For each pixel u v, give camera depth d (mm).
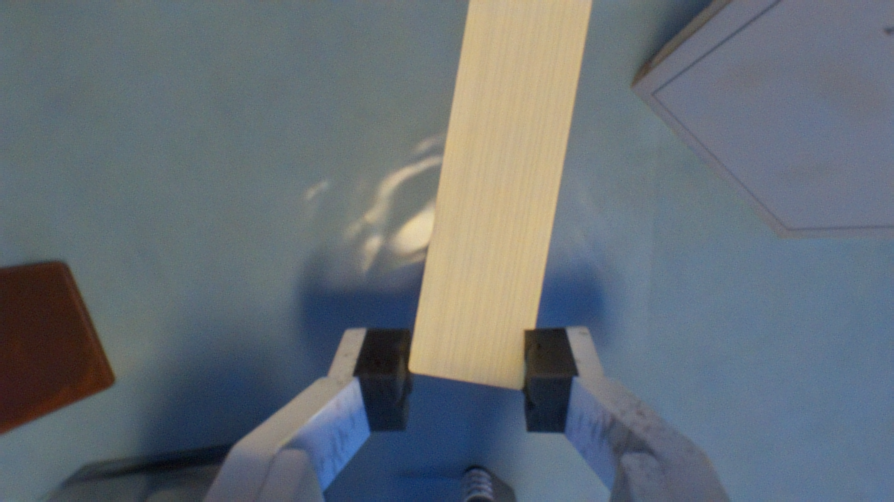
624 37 303
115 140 306
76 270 309
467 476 299
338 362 89
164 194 307
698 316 308
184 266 309
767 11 183
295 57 304
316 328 310
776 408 310
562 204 306
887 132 185
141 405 312
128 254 309
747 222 306
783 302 308
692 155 305
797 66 193
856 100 184
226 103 305
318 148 306
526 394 93
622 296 308
